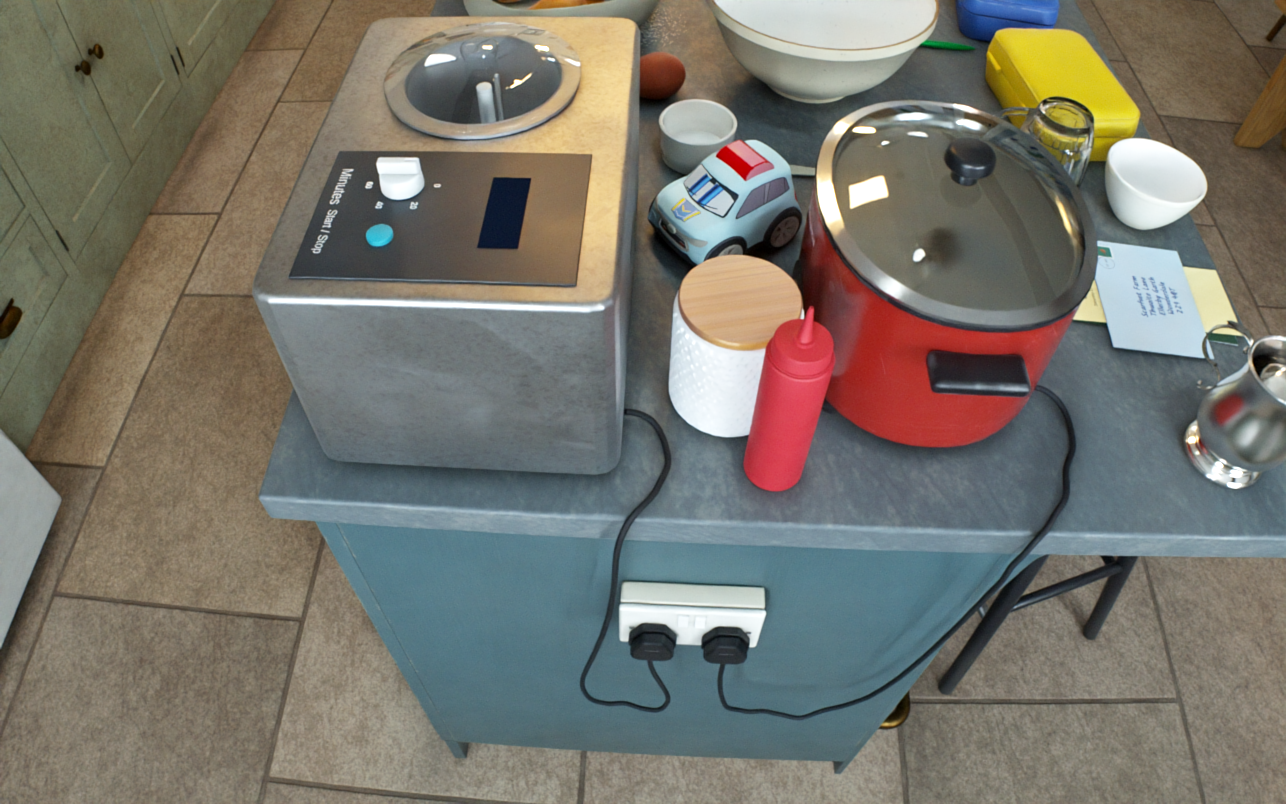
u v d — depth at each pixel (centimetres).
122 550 178.6
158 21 236.1
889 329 70.6
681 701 121.1
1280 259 227.8
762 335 72.7
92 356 210.8
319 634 168.1
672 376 81.6
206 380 205.7
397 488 79.9
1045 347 70.5
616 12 115.4
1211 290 93.3
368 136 74.3
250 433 196.4
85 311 215.0
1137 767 149.3
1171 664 161.0
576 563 89.5
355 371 69.3
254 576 175.3
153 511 184.3
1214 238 232.5
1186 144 258.3
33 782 149.1
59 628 167.7
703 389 77.9
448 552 89.5
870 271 69.5
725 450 81.9
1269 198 243.5
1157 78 280.3
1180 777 147.7
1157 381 86.1
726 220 90.9
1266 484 78.5
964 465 80.6
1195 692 157.1
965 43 123.4
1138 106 269.8
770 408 70.8
